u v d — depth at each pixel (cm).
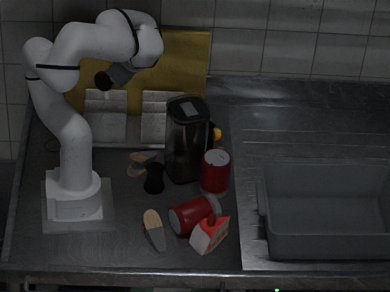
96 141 247.6
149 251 220.3
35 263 214.4
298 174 232.6
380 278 218.2
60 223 223.2
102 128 244.5
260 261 220.8
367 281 218.7
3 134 273.9
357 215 234.5
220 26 249.9
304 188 235.5
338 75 263.0
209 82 261.3
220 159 230.1
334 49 256.4
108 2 243.1
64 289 249.8
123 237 223.2
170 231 225.9
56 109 213.1
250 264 219.8
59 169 227.3
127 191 235.7
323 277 217.0
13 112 268.2
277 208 234.5
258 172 245.4
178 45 241.4
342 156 252.7
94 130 244.9
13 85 261.2
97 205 225.6
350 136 260.0
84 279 214.3
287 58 258.1
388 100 267.9
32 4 242.5
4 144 276.7
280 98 266.2
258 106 267.5
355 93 265.7
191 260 219.0
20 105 266.5
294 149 253.8
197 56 244.1
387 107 269.8
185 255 220.1
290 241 214.3
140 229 225.7
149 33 208.5
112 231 224.4
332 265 221.3
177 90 251.8
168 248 221.5
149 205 232.4
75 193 220.7
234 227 228.6
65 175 218.0
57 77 193.7
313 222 231.5
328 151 254.2
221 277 215.4
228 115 262.7
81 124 209.7
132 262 217.1
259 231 228.5
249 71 261.0
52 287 255.9
